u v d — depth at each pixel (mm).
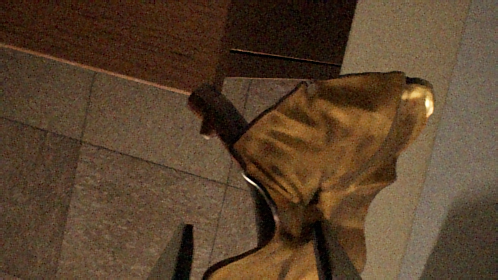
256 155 161
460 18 440
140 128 1335
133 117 1337
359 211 211
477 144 441
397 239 460
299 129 162
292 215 171
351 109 165
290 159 165
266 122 157
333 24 774
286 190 169
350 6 839
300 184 169
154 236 1341
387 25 453
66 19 463
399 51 452
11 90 1412
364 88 165
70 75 1370
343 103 163
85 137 1370
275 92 1254
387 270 464
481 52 436
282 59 621
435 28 445
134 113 1336
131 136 1341
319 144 167
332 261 170
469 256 447
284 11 581
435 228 452
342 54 868
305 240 194
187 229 192
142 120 1332
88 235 1382
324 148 168
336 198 195
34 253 1421
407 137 206
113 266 1371
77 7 460
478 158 441
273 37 570
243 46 506
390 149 202
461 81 441
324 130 164
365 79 164
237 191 1287
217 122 199
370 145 174
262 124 157
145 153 1335
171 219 1329
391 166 208
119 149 1350
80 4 460
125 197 1353
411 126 205
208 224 1308
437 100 447
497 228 441
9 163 1424
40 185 1406
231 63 495
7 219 1435
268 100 1259
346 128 168
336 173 178
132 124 1339
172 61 444
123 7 451
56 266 1408
